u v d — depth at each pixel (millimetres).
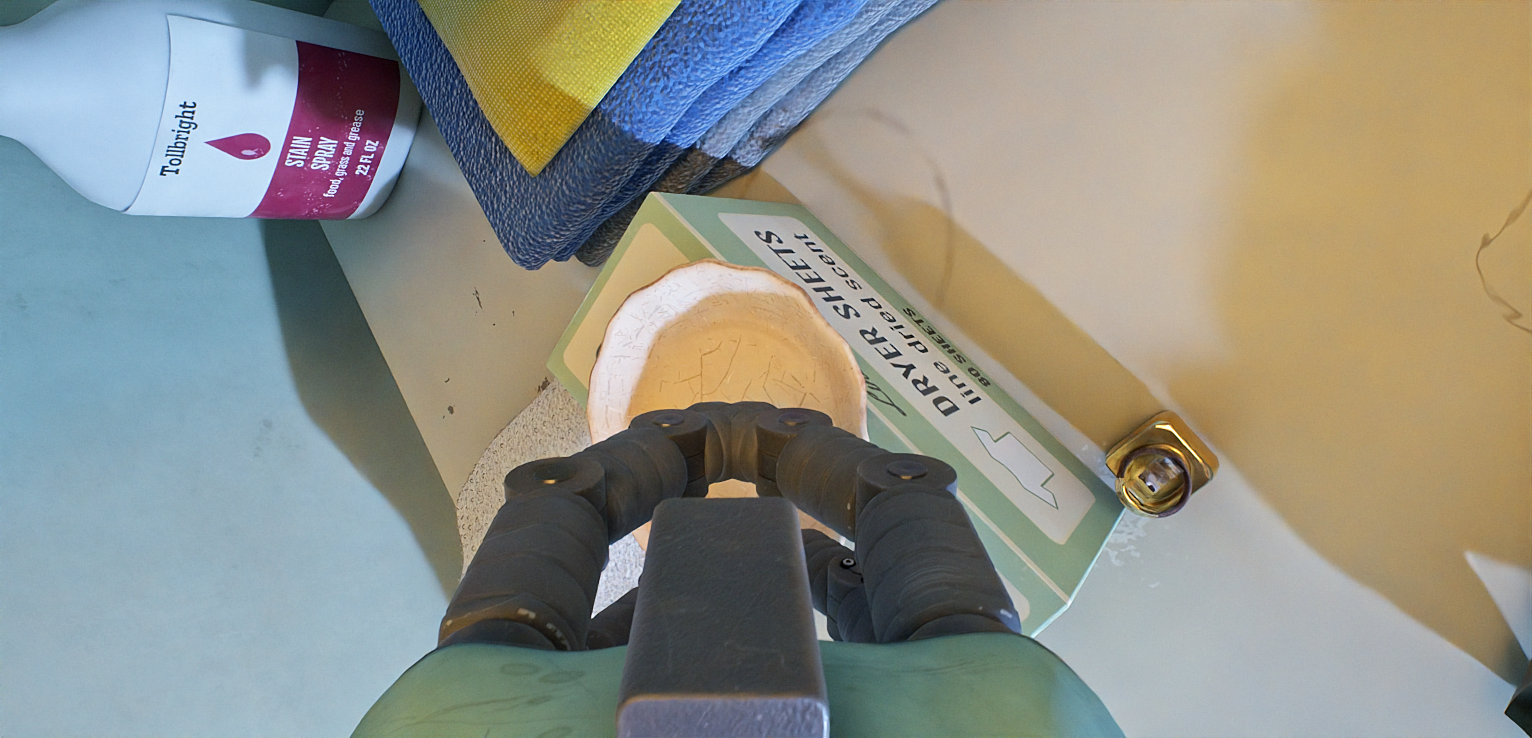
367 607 478
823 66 331
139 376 449
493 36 313
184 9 363
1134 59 293
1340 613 284
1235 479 295
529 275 447
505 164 337
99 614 385
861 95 343
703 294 251
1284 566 291
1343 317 273
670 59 293
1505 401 256
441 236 476
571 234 336
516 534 133
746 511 83
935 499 144
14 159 456
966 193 328
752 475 184
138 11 351
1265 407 287
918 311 341
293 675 433
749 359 255
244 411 481
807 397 247
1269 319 283
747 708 58
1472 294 256
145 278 477
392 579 497
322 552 474
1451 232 257
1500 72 246
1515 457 256
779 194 367
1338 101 266
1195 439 287
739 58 290
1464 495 264
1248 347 287
